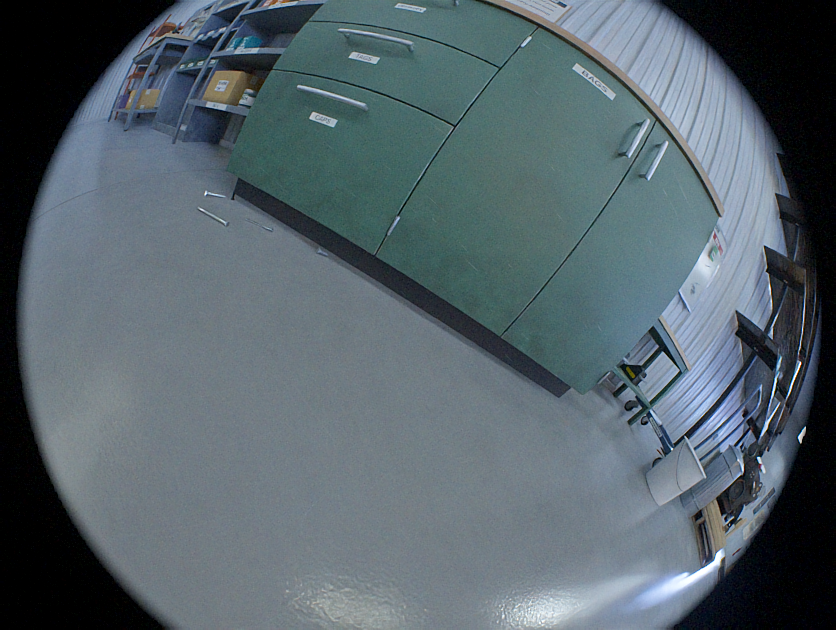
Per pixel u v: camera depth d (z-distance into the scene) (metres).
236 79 0.571
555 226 0.477
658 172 0.337
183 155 0.639
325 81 0.392
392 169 0.488
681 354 0.780
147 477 0.100
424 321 0.652
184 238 0.358
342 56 0.352
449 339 0.650
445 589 0.169
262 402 0.262
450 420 0.421
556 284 0.534
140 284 0.226
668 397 1.269
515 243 0.514
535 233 0.494
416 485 0.287
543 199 0.457
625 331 0.540
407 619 0.121
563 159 0.404
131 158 0.364
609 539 0.306
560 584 0.195
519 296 0.566
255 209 0.623
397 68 0.365
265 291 0.409
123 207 0.257
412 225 0.539
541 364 0.635
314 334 0.405
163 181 0.427
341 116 0.439
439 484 0.304
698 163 0.257
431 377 0.489
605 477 0.510
